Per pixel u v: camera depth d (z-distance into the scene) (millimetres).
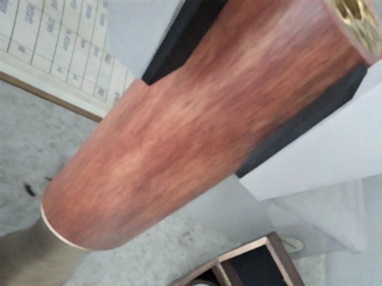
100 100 401
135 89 87
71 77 386
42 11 395
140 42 58
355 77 55
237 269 411
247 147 85
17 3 382
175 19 54
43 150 341
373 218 561
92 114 388
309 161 61
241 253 396
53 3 408
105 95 408
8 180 314
